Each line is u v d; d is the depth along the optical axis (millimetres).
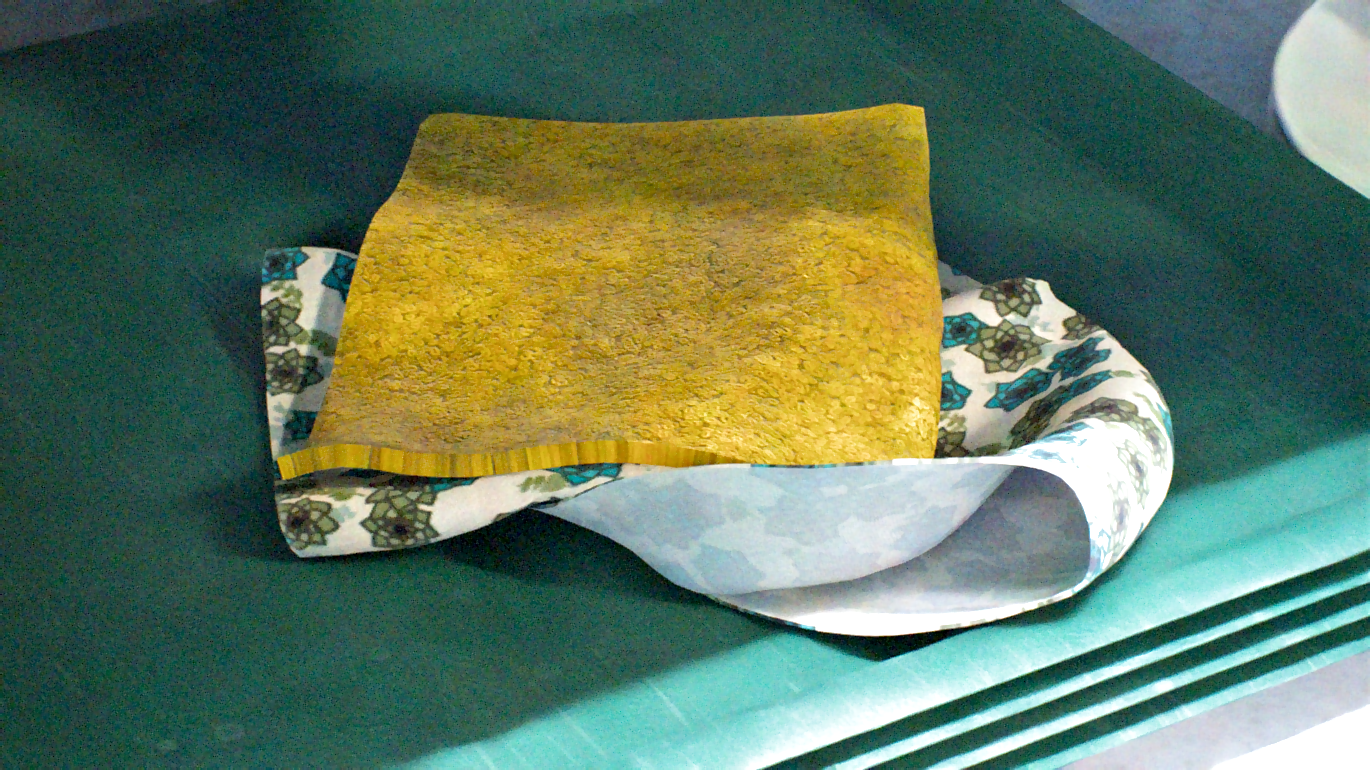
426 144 824
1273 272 791
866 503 673
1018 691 660
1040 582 691
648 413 701
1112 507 661
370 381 736
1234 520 718
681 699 666
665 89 857
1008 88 856
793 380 715
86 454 726
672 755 630
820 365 720
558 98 852
